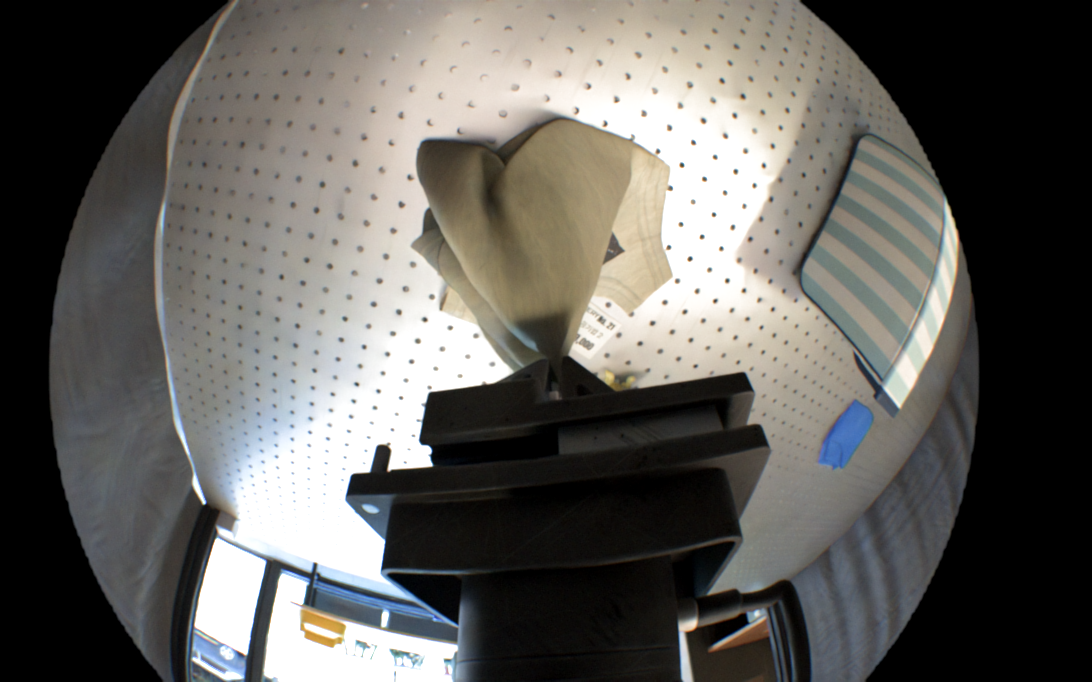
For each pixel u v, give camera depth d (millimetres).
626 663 65
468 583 93
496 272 180
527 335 166
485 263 183
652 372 437
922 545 442
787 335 410
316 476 529
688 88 262
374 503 100
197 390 436
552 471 92
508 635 74
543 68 259
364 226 335
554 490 92
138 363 330
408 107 275
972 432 303
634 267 364
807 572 880
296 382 433
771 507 629
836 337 412
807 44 190
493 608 81
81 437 190
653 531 80
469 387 117
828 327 403
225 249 331
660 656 69
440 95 280
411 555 87
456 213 204
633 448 92
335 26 215
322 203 318
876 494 703
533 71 261
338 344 406
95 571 134
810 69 214
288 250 341
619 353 421
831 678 511
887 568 560
